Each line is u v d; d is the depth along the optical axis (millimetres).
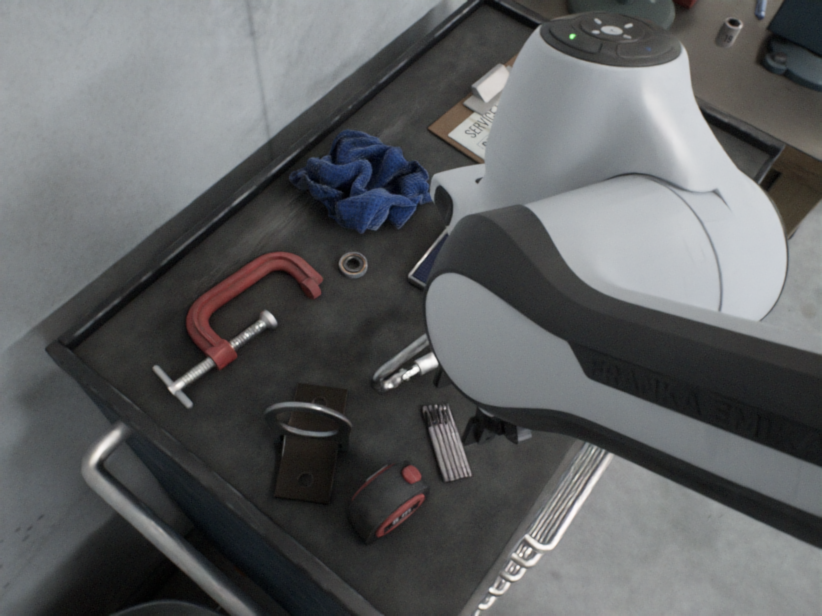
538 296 270
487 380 299
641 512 1643
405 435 688
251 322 739
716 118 929
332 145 837
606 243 294
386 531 616
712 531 1632
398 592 615
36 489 920
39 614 1128
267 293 759
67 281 746
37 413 831
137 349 715
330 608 735
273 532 620
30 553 999
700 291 310
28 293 710
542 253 281
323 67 908
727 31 1090
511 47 989
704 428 226
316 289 744
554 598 1533
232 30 735
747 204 326
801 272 2031
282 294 759
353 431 686
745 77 1080
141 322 730
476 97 921
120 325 727
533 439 695
